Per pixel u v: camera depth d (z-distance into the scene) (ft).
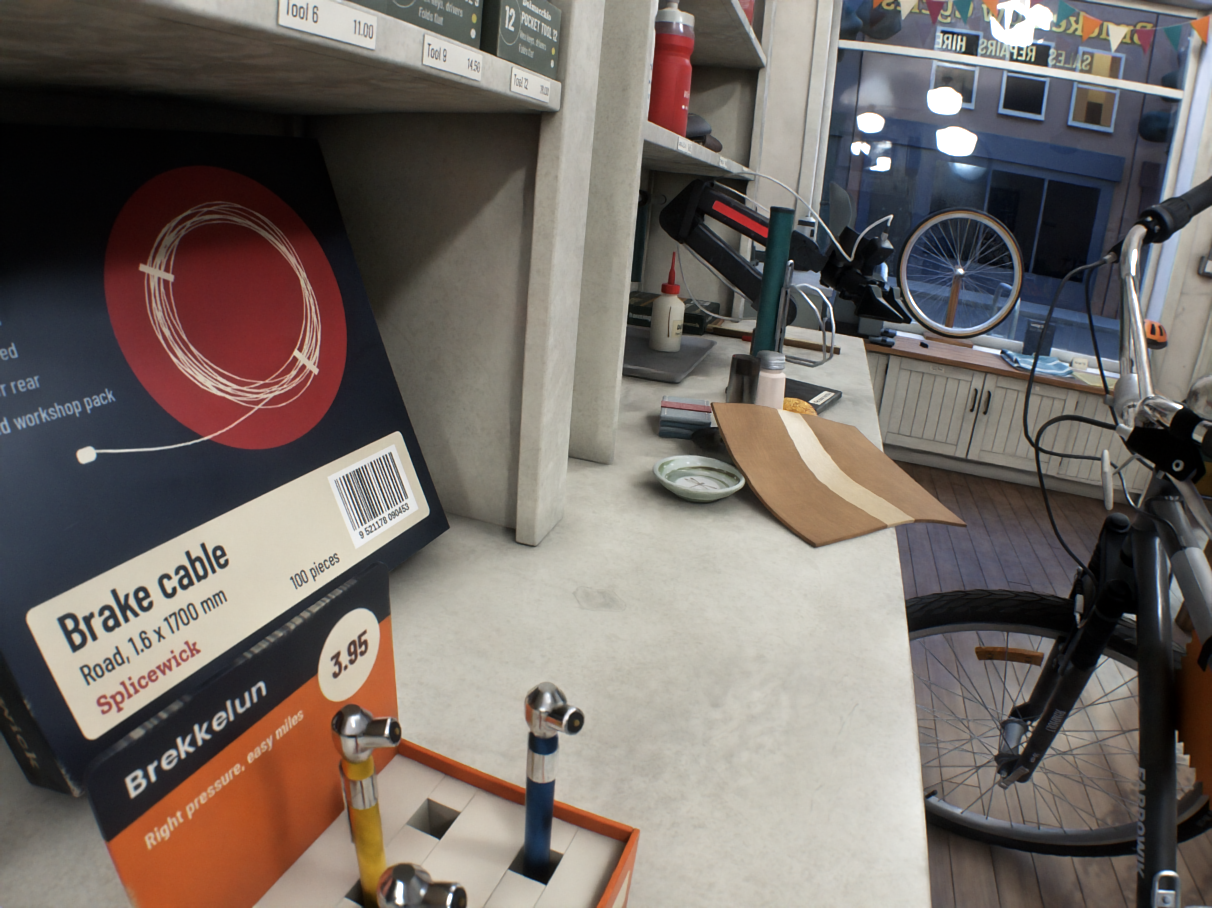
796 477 2.543
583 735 1.311
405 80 1.184
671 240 5.898
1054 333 10.802
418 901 0.494
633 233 2.391
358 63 0.996
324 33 0.832
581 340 2.527
